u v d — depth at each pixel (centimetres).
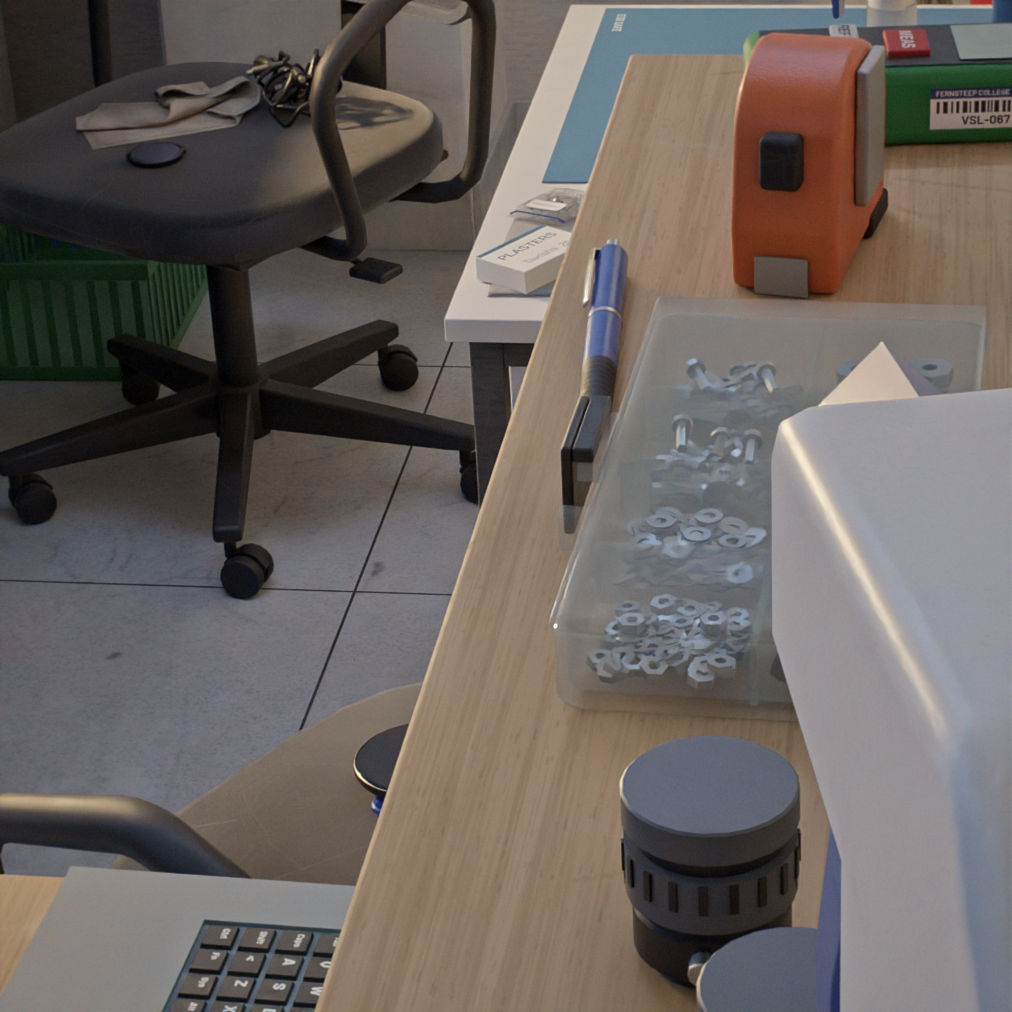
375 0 298.2
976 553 18.0
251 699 301.8
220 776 288.8
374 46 346.2
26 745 295.8
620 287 81.7
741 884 52.3
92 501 344.1
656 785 53.2
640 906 53.4
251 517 338.5
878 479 19.1
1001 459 19.3
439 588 321.1
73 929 136.0
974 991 15.7
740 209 81.7
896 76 91.5
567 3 425.9
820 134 80.3
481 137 320.8
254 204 305.7
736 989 47.6
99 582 326.1
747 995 47.5
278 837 192.7
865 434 19.8
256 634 313.9
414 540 331.5
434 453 351.2
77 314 393.2
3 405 369.4
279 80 328.0
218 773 289.3
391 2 298.7
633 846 53.5
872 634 17.6
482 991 54.3
